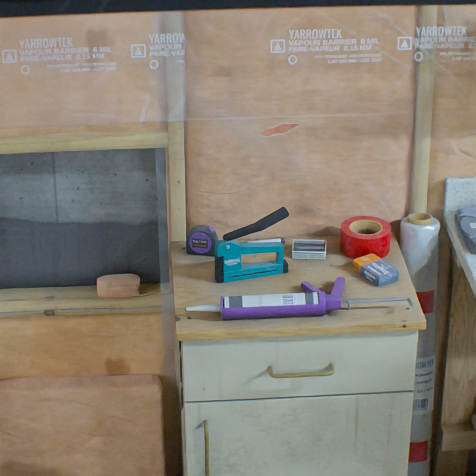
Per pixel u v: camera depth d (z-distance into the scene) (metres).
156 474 3.647
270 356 3.108
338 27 3.239
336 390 3.164
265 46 3.236
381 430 3.227
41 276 3.608
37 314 3.530
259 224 3.206
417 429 3.552
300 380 3.144
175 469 3.794
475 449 3.866
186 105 3.323
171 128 3.318
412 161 3.431
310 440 3.225
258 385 3.142
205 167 3.367
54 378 3.608
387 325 3.078
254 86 3.283
